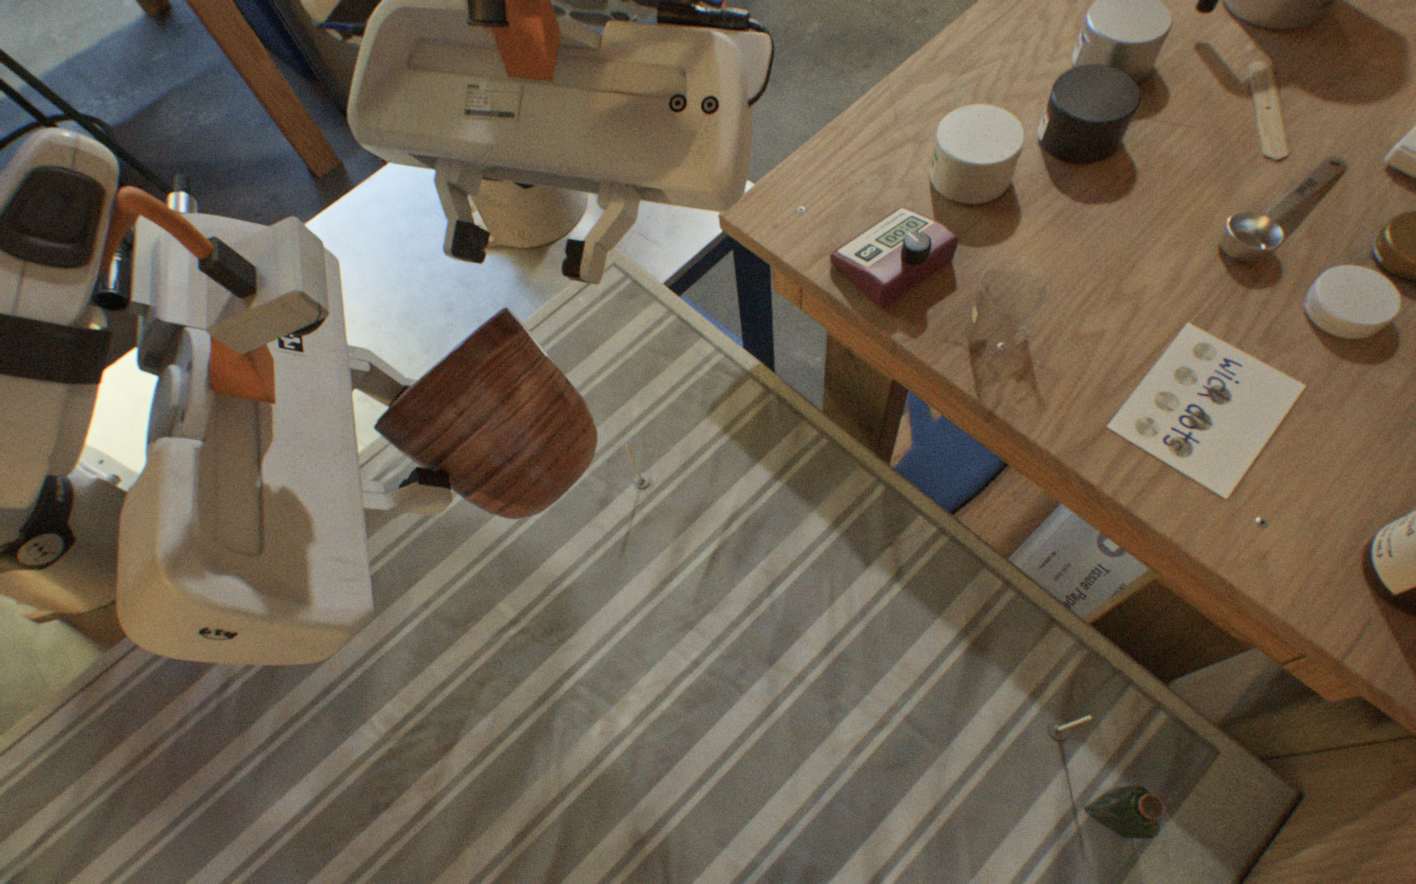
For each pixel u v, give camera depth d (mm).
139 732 670
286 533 296
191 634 272
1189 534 516
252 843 622
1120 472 539
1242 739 744
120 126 2188
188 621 266
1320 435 537
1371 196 616
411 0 384
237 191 2031
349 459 331
